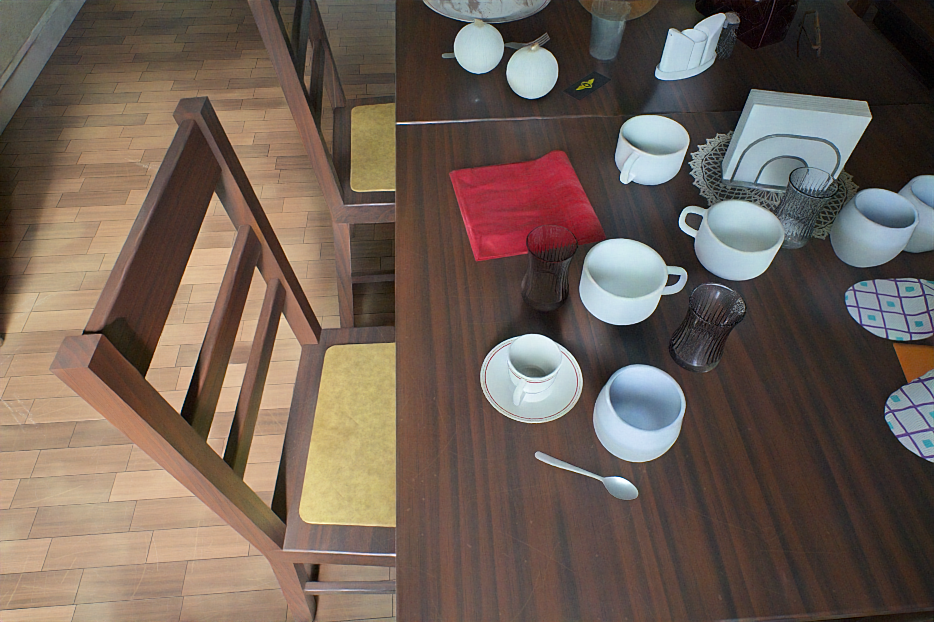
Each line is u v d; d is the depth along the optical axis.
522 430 0.668
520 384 0.643
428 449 0.654
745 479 0.636
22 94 2.331
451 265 0.814
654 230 0.857
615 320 0.732
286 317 1.052
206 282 1.791
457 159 0.947
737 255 0.751
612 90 1.064
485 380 0.690
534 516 0.611
